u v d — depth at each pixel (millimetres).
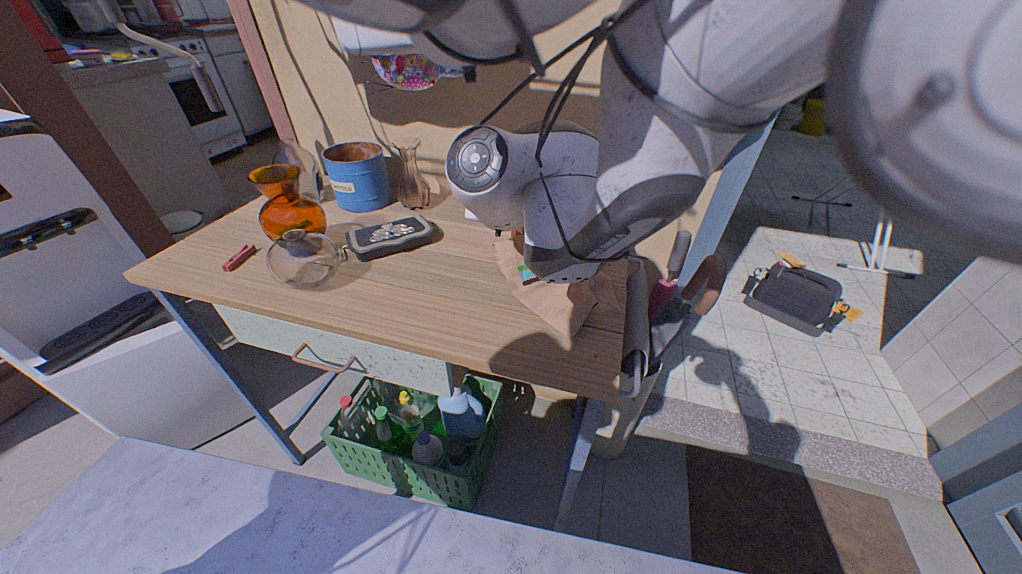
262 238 766
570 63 693
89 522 418
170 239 1655
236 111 3049
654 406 1403
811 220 2553
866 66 80
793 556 1044
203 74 729
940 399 1337
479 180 373
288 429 1122
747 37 151
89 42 2329
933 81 66
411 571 393
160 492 443
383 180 853
